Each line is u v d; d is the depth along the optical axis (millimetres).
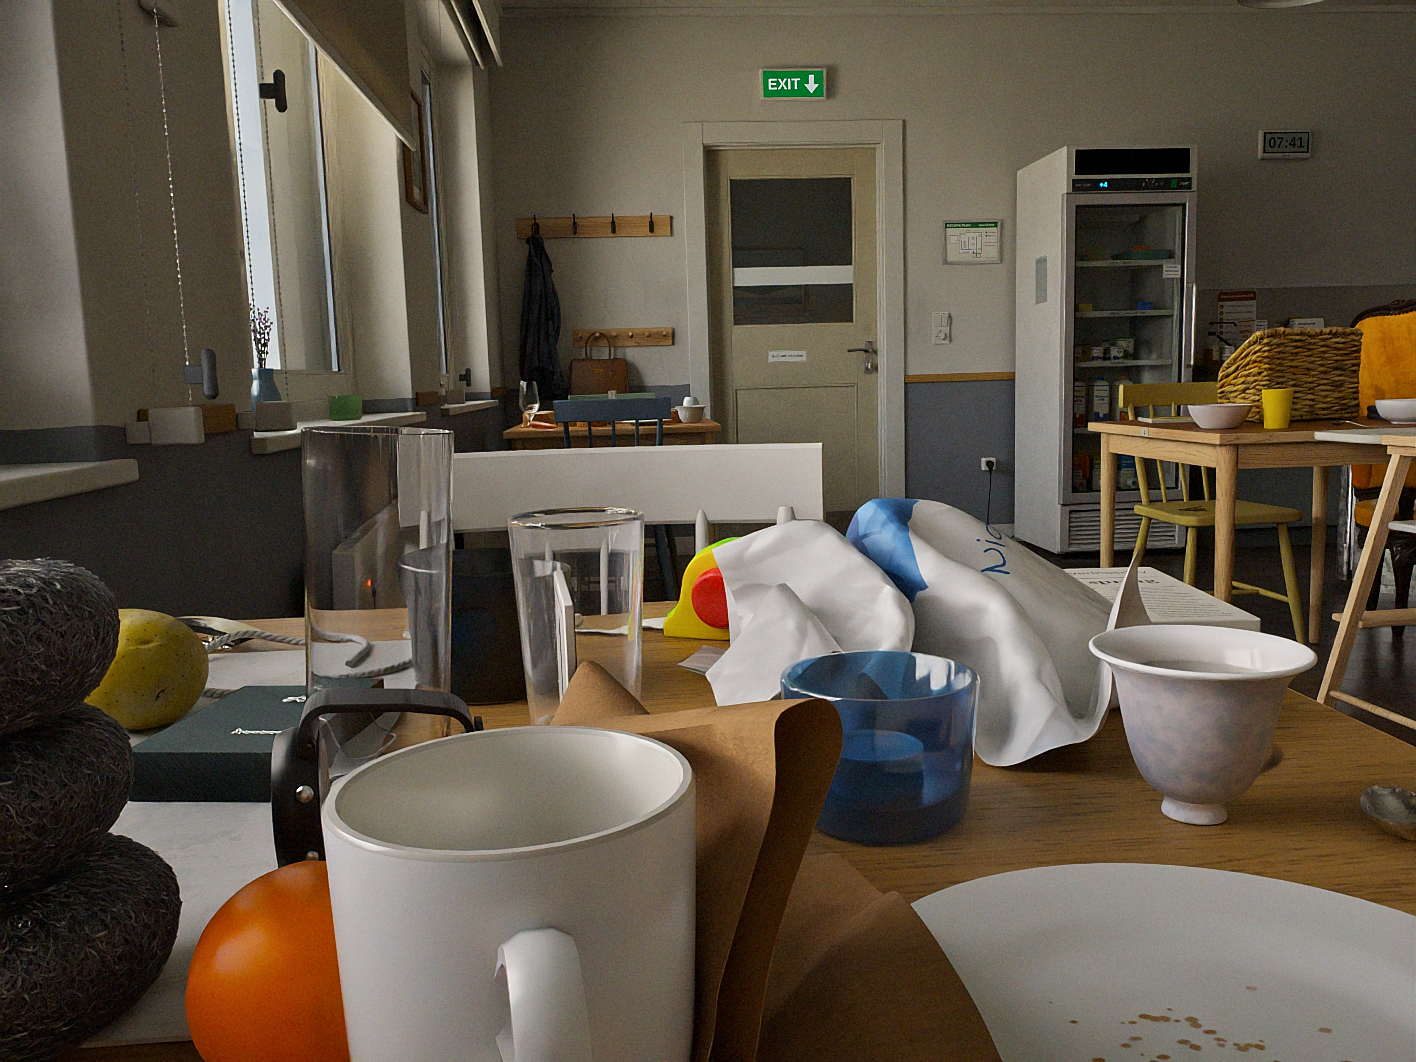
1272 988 306
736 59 5603
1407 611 2688
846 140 5685
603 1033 199
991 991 306
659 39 5561
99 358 1294
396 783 241
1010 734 512
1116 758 508
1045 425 5481
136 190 1322
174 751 479
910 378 5875
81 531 1236
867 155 5791
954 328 5869
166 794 481
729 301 5833
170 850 431
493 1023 193
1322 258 5977
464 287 5014
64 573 306
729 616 616
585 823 256
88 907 302
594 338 5709
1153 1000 301
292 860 352
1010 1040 285
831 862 341
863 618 571
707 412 5809
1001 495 6007
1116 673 433
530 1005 170
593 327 5719
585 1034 171
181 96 1572
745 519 1097
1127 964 320
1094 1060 274
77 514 1228
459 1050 194
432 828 248
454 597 602
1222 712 407
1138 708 425
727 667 578
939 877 394
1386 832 421
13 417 1272
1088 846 416
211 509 1624
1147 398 3815
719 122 5623
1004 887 346
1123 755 512
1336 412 3242
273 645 781
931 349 5873
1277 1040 282
